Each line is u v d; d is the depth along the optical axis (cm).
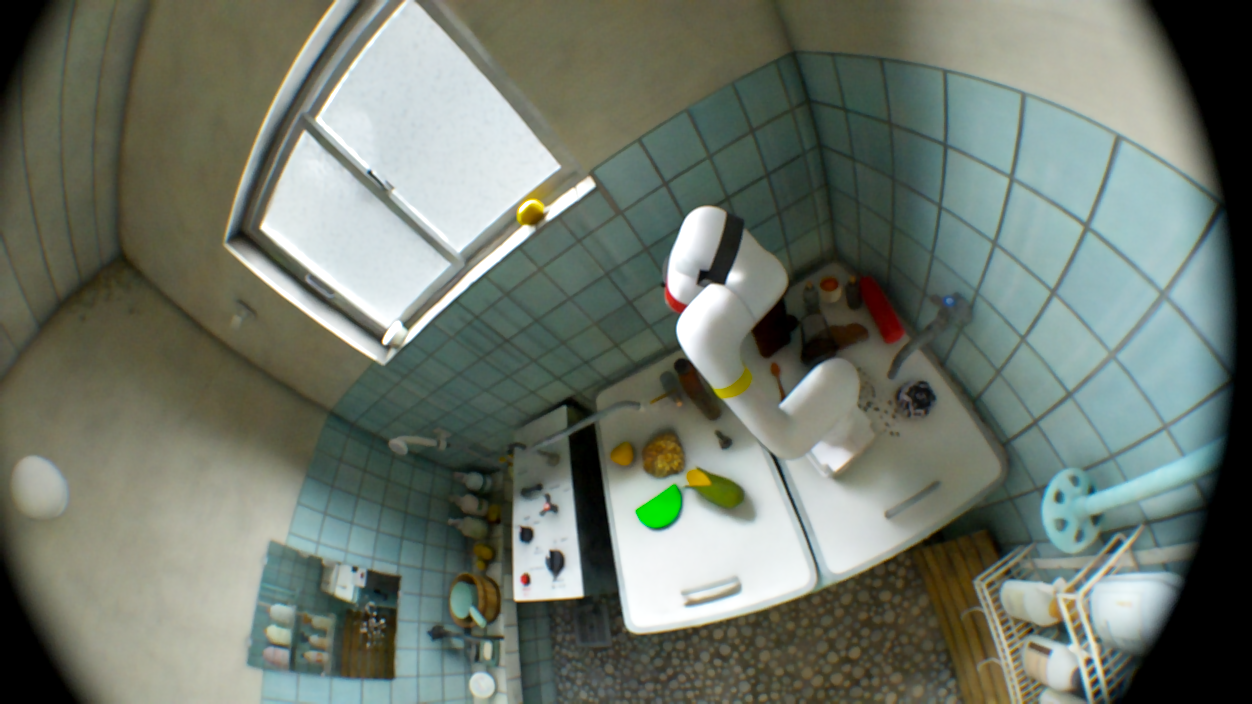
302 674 35.1
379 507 93.9
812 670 53.0
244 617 33.1
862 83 30.9
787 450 35.3
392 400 93.9
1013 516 23.2
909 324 51.9
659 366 90.8
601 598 110.4
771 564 45.3
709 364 36.3
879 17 19.7
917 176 31.5
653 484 70.6
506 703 63.4
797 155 55.1
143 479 26.2
